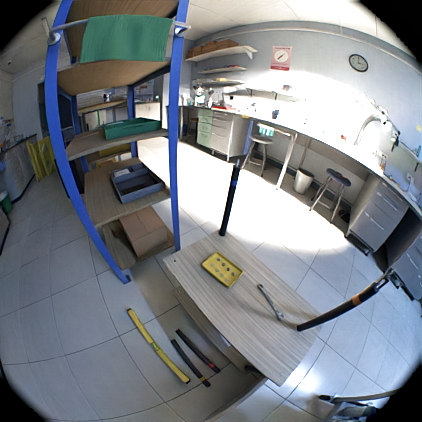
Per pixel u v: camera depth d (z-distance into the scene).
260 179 1.875
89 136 0.484
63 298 0.548
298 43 0.914
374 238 0.831
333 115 1.233
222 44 1.546
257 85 1.860
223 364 0.464
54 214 1.053
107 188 0.633
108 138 0.383
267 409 0.234
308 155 1.801
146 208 0.836
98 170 0.786
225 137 1.974
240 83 2.033
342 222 1.351
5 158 0.672
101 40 0.113
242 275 0.473
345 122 1.143
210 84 2.553
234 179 0.435
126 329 0.541
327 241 1.105
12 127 0.931
